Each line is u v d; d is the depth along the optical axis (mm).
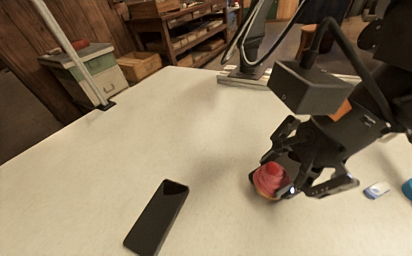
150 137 504
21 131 2051
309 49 159
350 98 207
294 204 303
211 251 267
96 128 583
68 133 585
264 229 280
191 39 2339
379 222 264
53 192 401
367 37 298
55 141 560
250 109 537
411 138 245
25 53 1482
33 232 333
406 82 167
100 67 1511
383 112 174
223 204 321
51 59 1348
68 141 549
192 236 287
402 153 347
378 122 179
